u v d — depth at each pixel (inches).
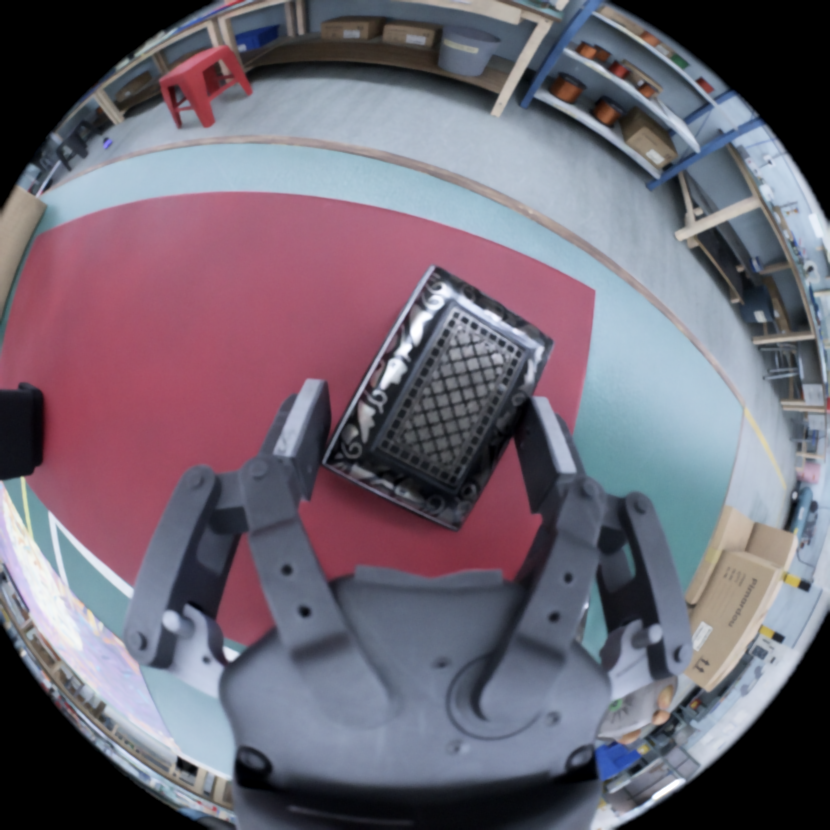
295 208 4.77
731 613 15.84
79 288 4.02
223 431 4.82
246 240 4.69
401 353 3.81
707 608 20.69
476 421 3.86
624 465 5.85
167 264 4.48
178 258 4.51
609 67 14.92
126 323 4.41
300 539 2.23
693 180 33.01
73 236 3.69
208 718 4.88
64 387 4.12
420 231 5.06
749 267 36.38
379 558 5.21
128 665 4.40
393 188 5.05
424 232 5.07
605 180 37.32
